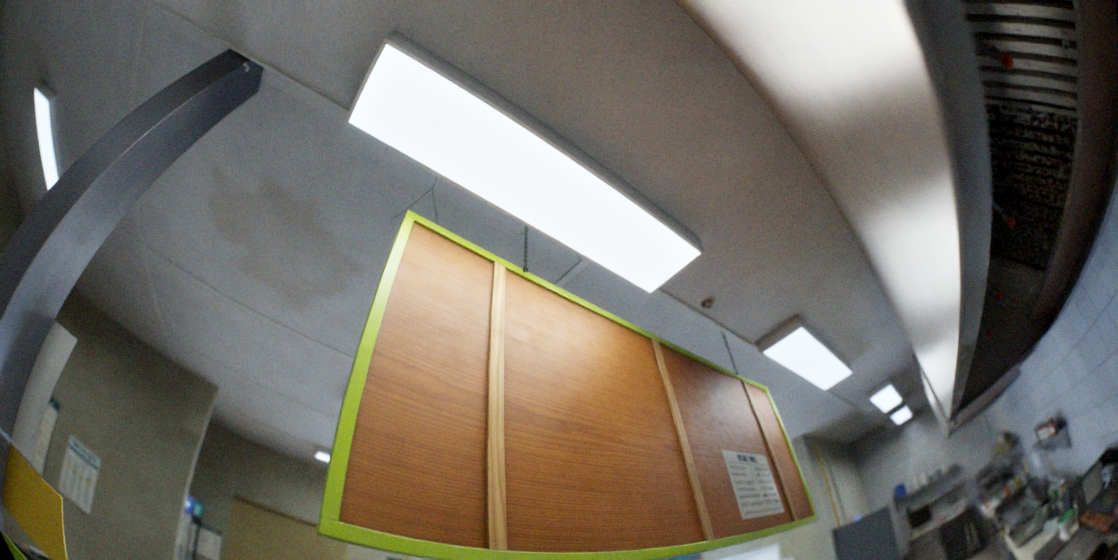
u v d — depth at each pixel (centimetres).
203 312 177.4
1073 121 29.6
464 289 104.0
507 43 91.2
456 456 68.7
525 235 138.3
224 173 118.3
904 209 42.2
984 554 175.5
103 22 54.1
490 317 103.2
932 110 18.2
